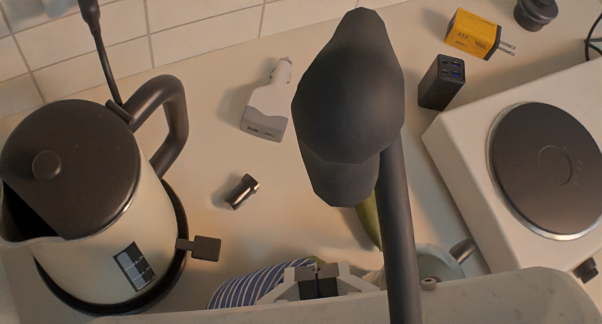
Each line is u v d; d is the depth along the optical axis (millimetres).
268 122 644
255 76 705
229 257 603
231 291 437
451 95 690
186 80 687
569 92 692
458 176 638
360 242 636
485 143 632
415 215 661
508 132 632
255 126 646
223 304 441
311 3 706
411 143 702
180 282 583
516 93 673
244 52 718
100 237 391
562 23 854
